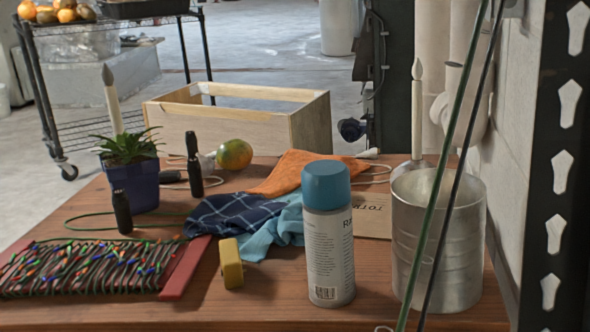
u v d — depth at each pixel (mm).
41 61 4579
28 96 4618
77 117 4356
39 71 2944
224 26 8625
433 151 1417
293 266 870
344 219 732
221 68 5832
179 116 2682
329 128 2895
